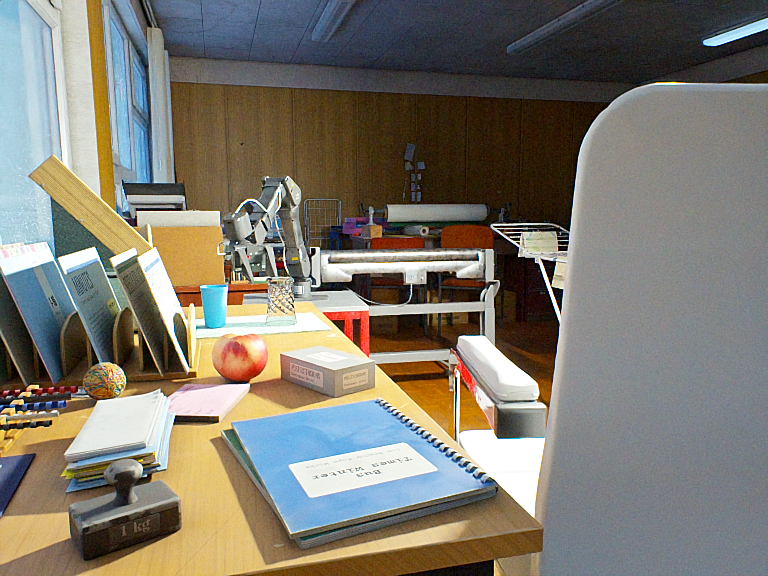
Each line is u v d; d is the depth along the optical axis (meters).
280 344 1.301
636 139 0.690
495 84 8.255
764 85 0.685
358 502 0.565
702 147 0.700
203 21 5.869
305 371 0.978
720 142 0.699
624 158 0.698
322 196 7.855
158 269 1.167
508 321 5.400
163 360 1.072
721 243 0.739
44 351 0.971
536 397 0.985
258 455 0.677
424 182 8.191
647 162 0.701
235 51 6.967
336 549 0.514
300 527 0.524
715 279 0.753
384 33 6.277
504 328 5.160
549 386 3.465
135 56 5.756
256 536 0.536
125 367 1.069
